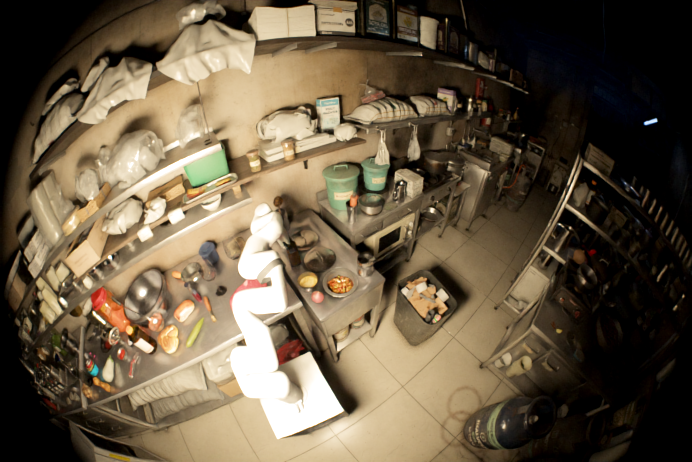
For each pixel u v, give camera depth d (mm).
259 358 563
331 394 800
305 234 1388
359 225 1406
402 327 1594
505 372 1176
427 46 1056
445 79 1675
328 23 664
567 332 743
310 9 562
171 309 903
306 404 762
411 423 1129
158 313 734
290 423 691
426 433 1054
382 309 1852
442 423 1092
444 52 1148
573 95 2030
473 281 1999
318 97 1171
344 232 1496
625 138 1357
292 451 984
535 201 3110
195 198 757
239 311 575
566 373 757
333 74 1125
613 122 2458
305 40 654
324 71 1082
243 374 562
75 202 483
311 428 1031
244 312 580
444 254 2291
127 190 520
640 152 1060
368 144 1623
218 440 949
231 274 1094
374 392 1331
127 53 346
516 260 2150
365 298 1132
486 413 857
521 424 586
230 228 1301
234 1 522
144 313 823
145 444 648
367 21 750
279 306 621
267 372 578
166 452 693
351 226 1402
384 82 1360
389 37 878
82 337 600
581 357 587
